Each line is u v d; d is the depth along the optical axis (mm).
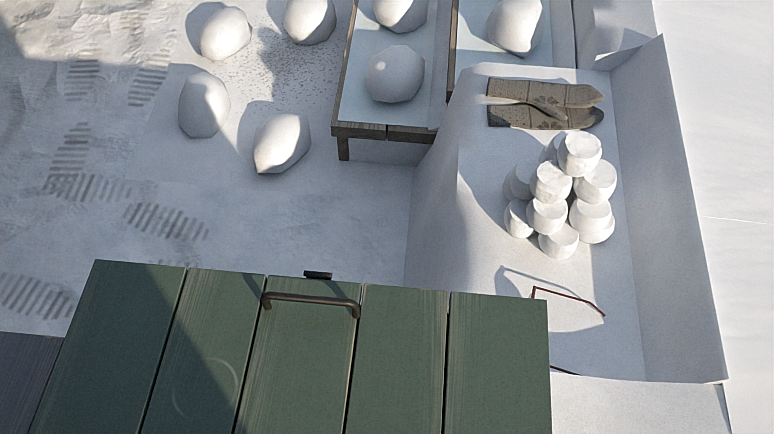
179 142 1879
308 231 1721
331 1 2124
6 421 786
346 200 1774
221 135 1894
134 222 1732
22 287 1627
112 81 2004
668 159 1183
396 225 1732
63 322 1577
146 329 765
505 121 1337
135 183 1800
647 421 945
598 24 1427
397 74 1679
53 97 1967
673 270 1087
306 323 771
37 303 1604
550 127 1333
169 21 2151
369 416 713
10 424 785
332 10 2082
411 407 718
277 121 1797
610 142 1322
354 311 755
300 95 1981
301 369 741
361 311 780
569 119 1339
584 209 1111
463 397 725
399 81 1680
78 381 731
